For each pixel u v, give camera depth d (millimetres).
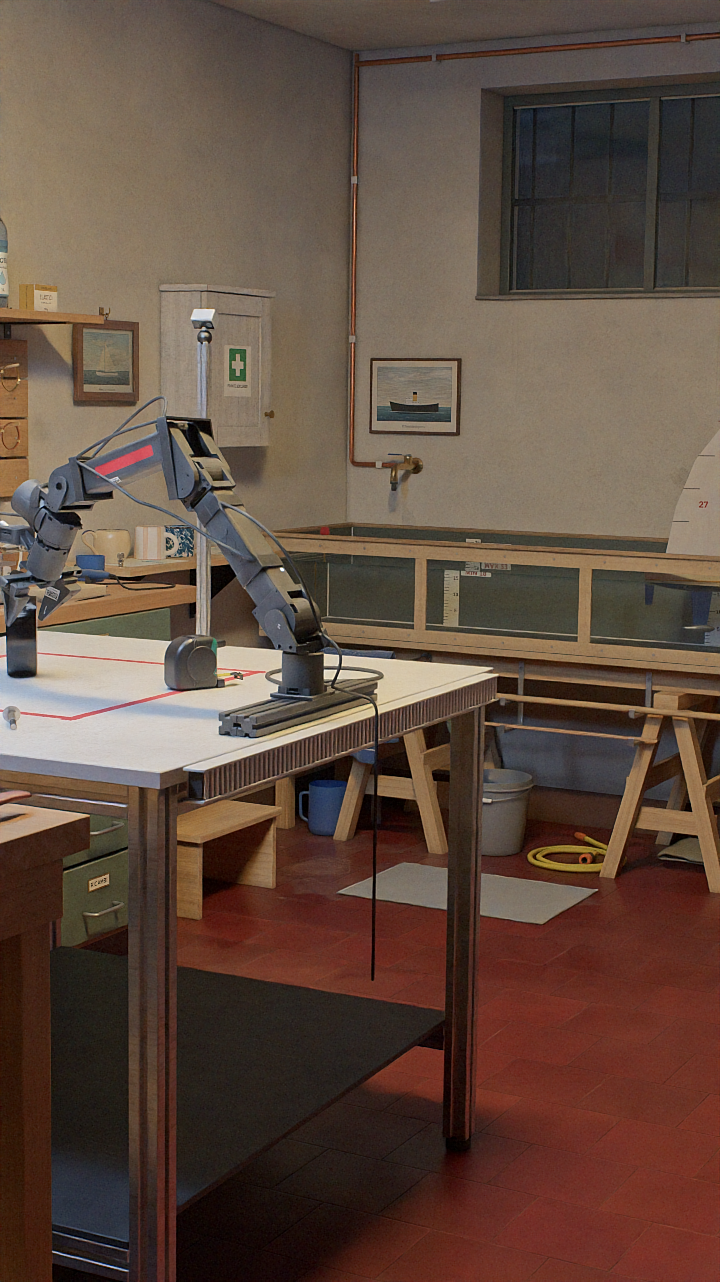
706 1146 3357
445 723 6075
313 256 5855
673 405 5603
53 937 3698
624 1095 3598
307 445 5908
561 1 5182
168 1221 2421
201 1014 3311
